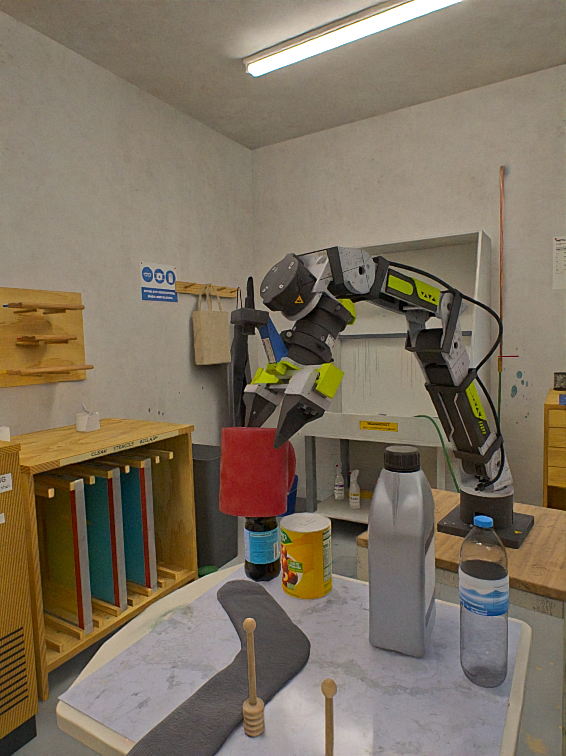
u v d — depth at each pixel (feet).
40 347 7.446
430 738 1.478
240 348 11.517
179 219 10.109
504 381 9.711
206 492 8.329
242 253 12.048
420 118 10.116
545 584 2.341
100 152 8.404
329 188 11.293
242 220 12.028
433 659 1.836
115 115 8.666
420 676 1.747
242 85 9.151
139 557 7.127
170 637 2.023
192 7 6.971
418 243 9.497
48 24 7.243
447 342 2.469
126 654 1.922
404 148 10.336
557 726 4.968
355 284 2.021
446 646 1.910
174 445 7.733
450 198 9.945
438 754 1.421
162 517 8.011
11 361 7.065
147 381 9.413
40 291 7.433
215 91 9.341
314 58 8.339
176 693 1.700
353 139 10.897
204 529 8.447
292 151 11.704
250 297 1.910
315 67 8.618
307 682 1.734
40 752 4.846
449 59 8.496
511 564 2.552
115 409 8.762
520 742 4.789
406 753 1.428
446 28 7.630
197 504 8.465
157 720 1.581
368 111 10.369
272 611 2.157
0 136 6.940
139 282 9.203
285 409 1.785
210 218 10.969
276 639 1.956
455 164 9.841
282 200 11.958
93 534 6.737
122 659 1.892
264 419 2.084
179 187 10.095
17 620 4.784
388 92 9.585
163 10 7.015
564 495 9.228
